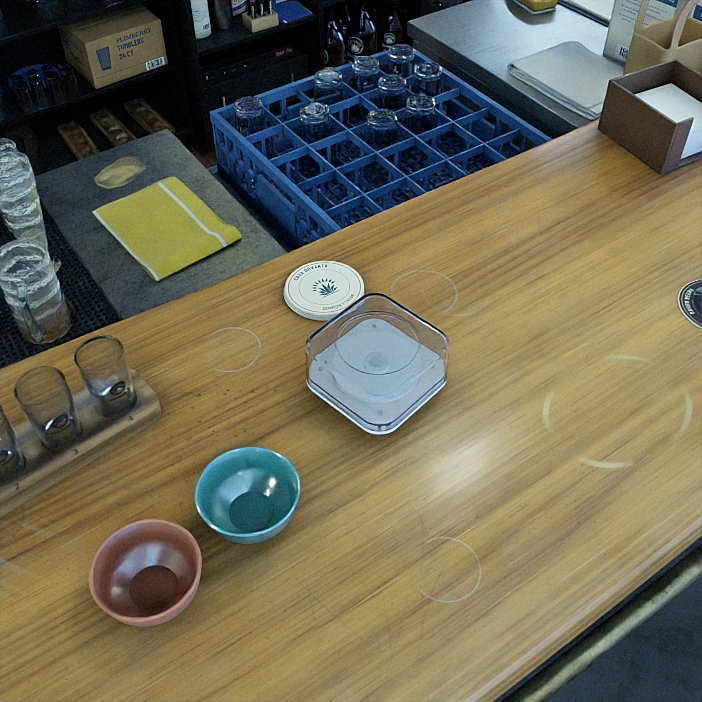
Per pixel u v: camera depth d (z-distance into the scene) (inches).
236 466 32.90
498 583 30.47
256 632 29.23
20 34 96.72
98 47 104.20
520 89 66.45
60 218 59.12
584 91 64.62
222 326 39.60
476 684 27.92
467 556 31.25
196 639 29.05
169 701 27.55
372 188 63.74
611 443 34.78
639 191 46.78
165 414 35.97
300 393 36.75
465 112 68.11
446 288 41.32
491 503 32.83
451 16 75.40
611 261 42.68
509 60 69.73
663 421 35.56
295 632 29.23
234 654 28.68
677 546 31.89
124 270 55.23
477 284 41.51
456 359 38.08
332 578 30.66
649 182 47.37
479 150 61.84
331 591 30.30
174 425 35.56
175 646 28.88
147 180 62.15
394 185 58.68
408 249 43.36
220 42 110.49
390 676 28.13
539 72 66.59
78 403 35.40
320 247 43.51
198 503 30.82
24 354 49.74
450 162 60.07
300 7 116.71
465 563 31.05
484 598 30.07
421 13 126.66
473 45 71.55
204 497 31.73
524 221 44.93
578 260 42.73
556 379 37.22
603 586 30.34
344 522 32.29
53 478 33.26
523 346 38.61
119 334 39.27
